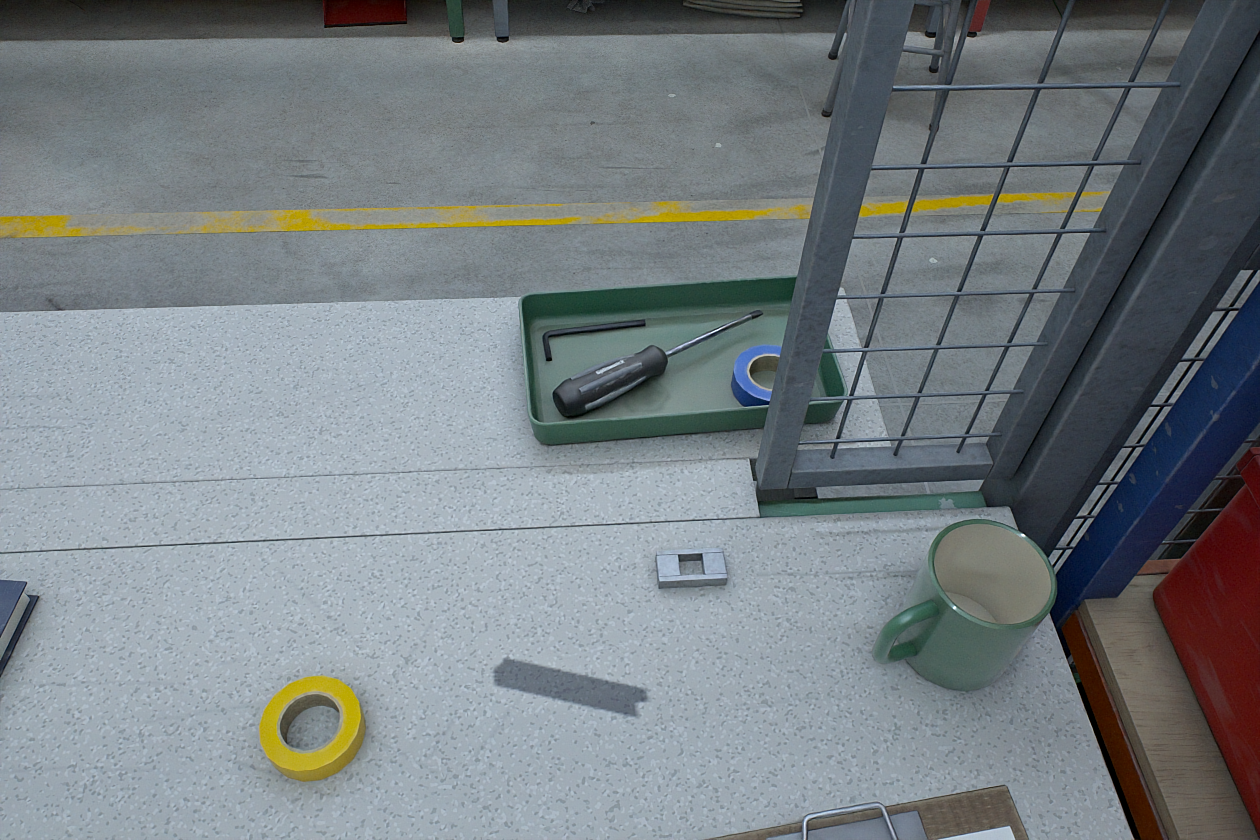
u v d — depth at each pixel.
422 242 2.342
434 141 2.582
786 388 0.700
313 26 2.897
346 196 2.435
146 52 2.786
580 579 0.752
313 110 2.646
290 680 0.695
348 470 0.806
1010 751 0.681
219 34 2.854
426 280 2.264
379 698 0.689
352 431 0.831
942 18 2.721
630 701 0.694
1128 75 2.887
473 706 0.688
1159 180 0.582
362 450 0.819
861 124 0.537
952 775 0.670
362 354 0.884
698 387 0.867
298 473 0.803
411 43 2.860
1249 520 0.723
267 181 2.460
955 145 2.649
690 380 0.872
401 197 2.440
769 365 0.877
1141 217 0.603
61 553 0.750
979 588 0.733
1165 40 3.012
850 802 0.656
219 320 0.903
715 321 0.917
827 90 2.787
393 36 2.879
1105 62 2.925
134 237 2.319
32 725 0.669
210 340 0.888
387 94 2.702
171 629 0.715
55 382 0.852
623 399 0.856
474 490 0.799
